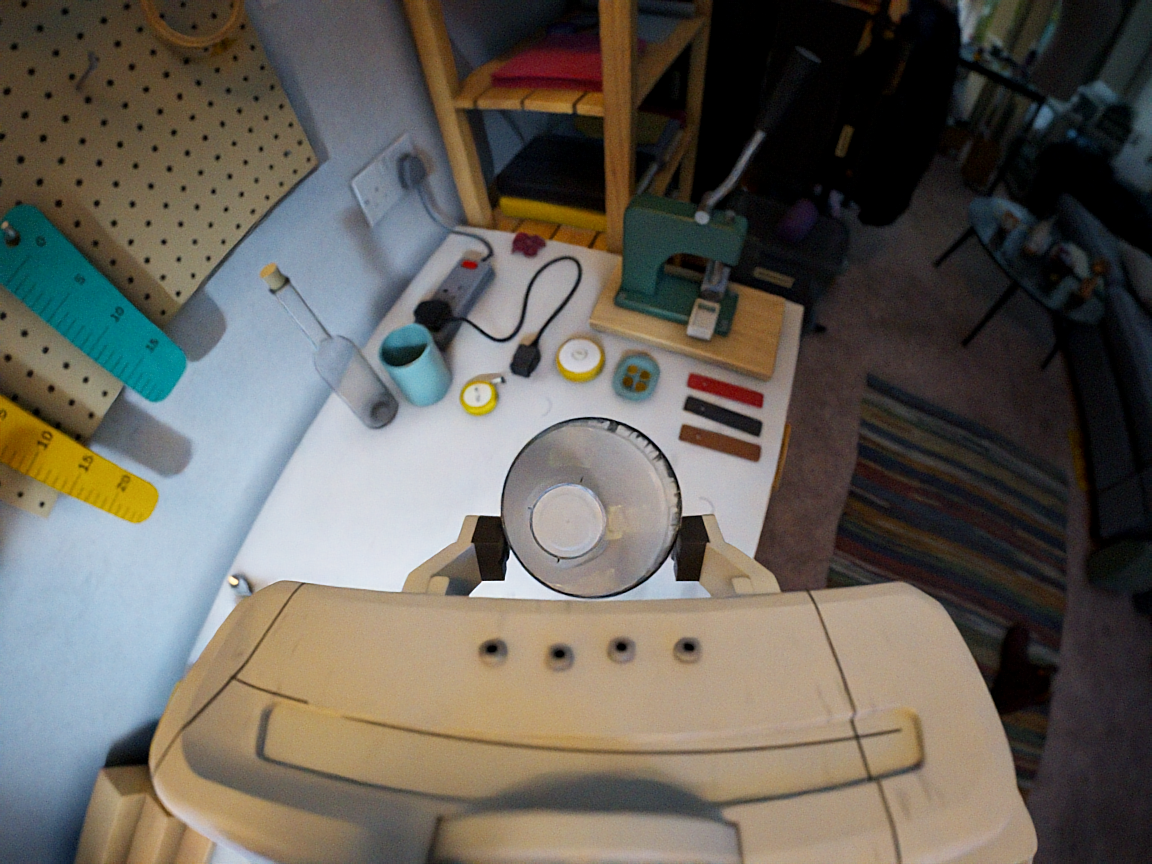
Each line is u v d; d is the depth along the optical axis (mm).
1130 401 930
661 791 70
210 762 63
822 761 69
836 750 71
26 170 182
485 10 621
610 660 94
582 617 105
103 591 374
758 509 529
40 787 266
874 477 1272
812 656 89
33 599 285
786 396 592
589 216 810
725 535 520
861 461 1300
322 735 79
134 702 423
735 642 95
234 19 259
